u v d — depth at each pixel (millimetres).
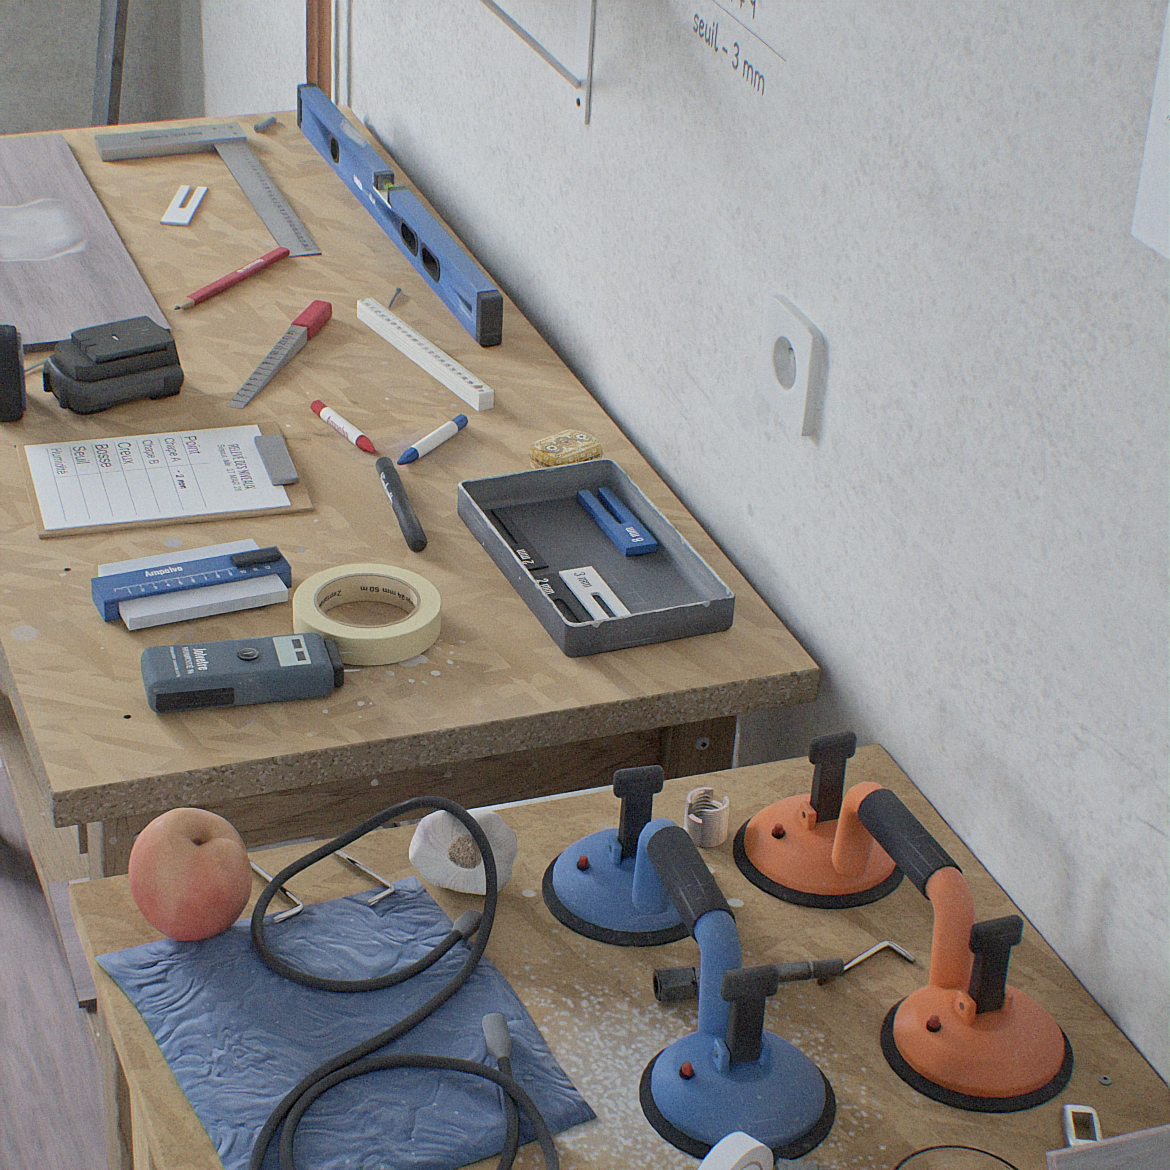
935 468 1730
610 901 1662
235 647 1864
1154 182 1431
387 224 2586
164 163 2742
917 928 1683
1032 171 1556
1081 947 1637
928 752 1802
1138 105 1438
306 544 2051
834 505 1888
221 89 3562
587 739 1878
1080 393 1541
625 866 1680
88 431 2207
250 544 2018
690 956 1651
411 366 2335
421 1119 1509
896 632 1822
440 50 2612
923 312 1714
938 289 1690
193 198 2652
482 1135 1499
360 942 1649
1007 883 1719
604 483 2137
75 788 1754
